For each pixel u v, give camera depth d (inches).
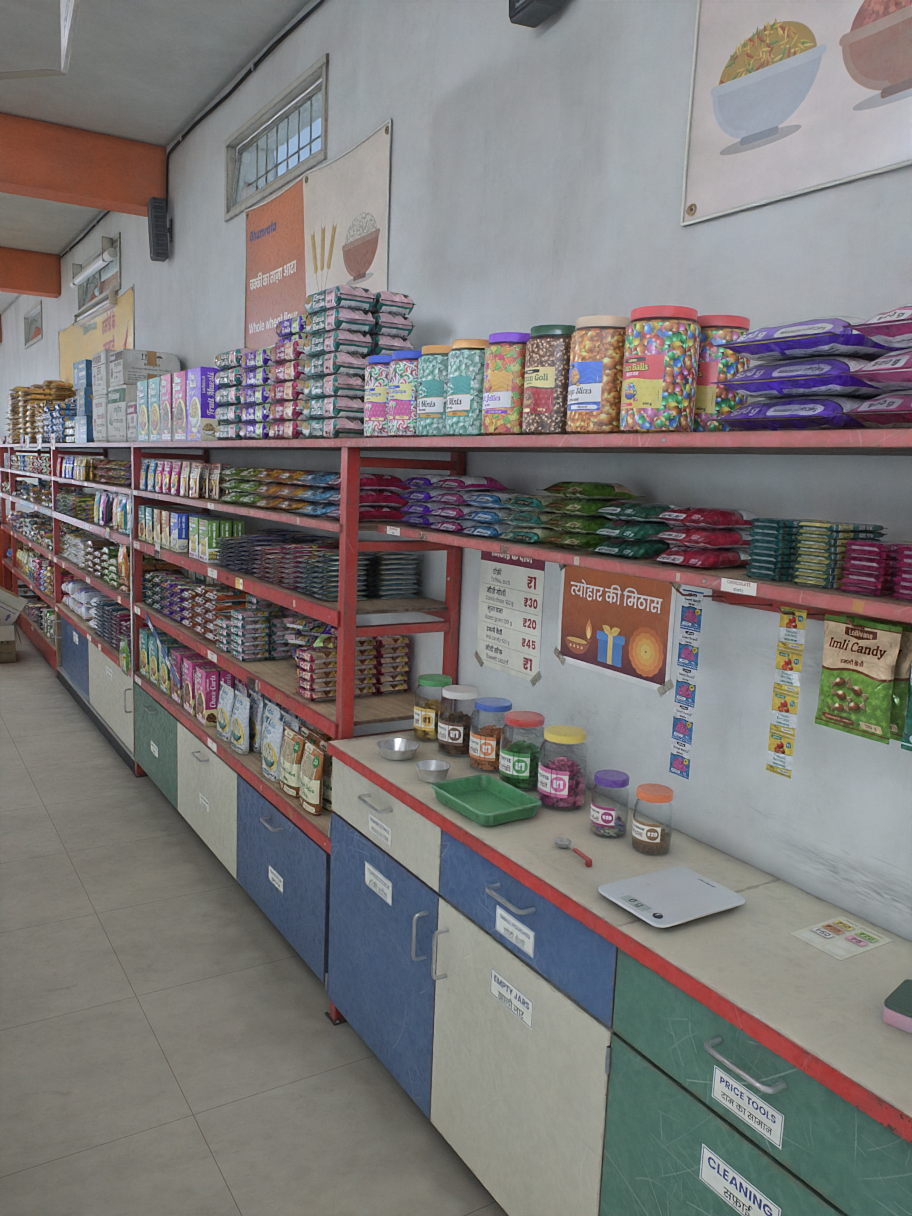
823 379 51.18
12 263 311.76
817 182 65.75
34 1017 106.98
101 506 210.92
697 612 72.37
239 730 135.72
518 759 87.90
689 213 76.00
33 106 183.35
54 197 199.06
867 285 63.14
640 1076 62.05
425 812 84.17
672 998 59.15
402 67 115.15
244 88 161.91
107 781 185.49
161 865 148.22
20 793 177.09
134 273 233.01
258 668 129.72
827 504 66.53
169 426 158.80
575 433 67.72
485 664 105.13
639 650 83.63
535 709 97.47
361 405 104.14
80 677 244.14
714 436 55.15
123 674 196.37
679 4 76.32
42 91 175.57
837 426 52.07
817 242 66.29
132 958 120.40
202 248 185.73
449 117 106.55
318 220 137.67
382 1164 86.56
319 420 106.81
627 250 82.76
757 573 60.52
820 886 68.45
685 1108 58.60
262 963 120.44
